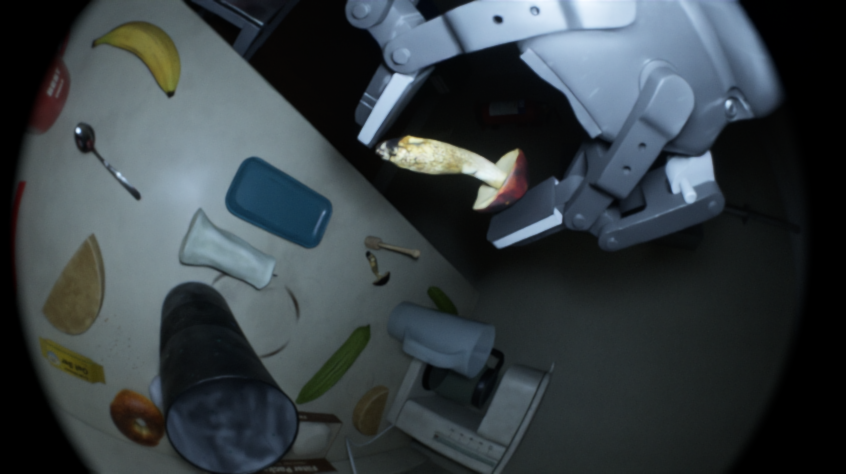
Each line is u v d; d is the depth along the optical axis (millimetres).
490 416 418
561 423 515
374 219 443
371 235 442
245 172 261
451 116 1548
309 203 338
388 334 508
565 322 676
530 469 473
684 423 257
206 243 202
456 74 1656
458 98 1630
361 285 438
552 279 768
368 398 459
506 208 117
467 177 1203
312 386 346
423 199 1283
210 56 187
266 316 308
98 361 98
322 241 369
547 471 442
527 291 798
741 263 313
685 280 474
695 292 432
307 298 359
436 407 533
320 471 303
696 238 441
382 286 478
